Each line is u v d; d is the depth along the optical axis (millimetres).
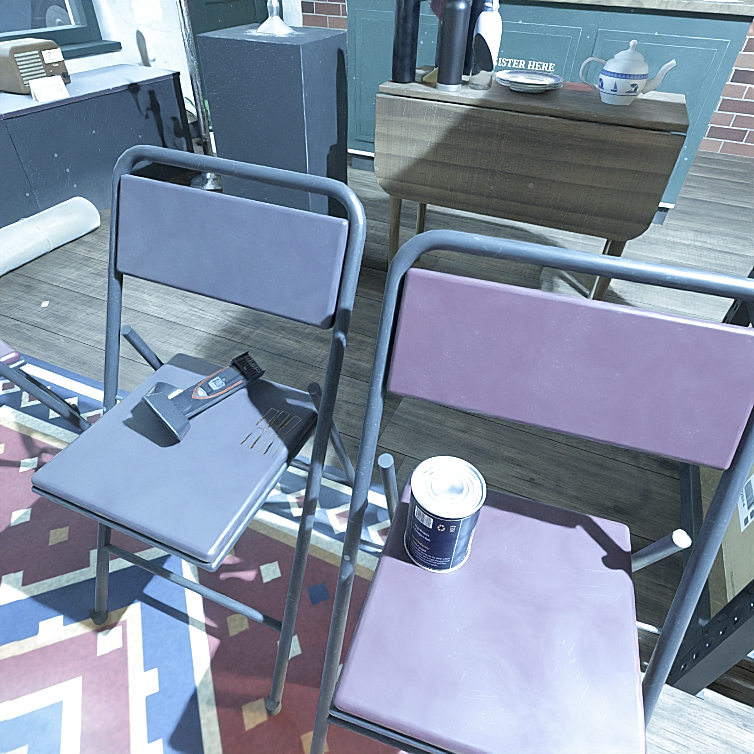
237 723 885
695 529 1081
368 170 3065
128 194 752
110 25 2702
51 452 1329
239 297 727
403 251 561
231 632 1000
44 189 2215
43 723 875
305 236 673
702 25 2077
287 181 671
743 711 929
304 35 1622
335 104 1795
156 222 746
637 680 535
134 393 842
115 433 774
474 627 571
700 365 506
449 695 518
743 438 520
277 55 1522
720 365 502
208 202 711
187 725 880
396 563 626
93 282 1991
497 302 542
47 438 1366
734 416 509
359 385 1579
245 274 716
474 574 619
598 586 612
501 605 591
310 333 1780
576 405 546
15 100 2126
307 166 1710
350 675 529
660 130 1323
